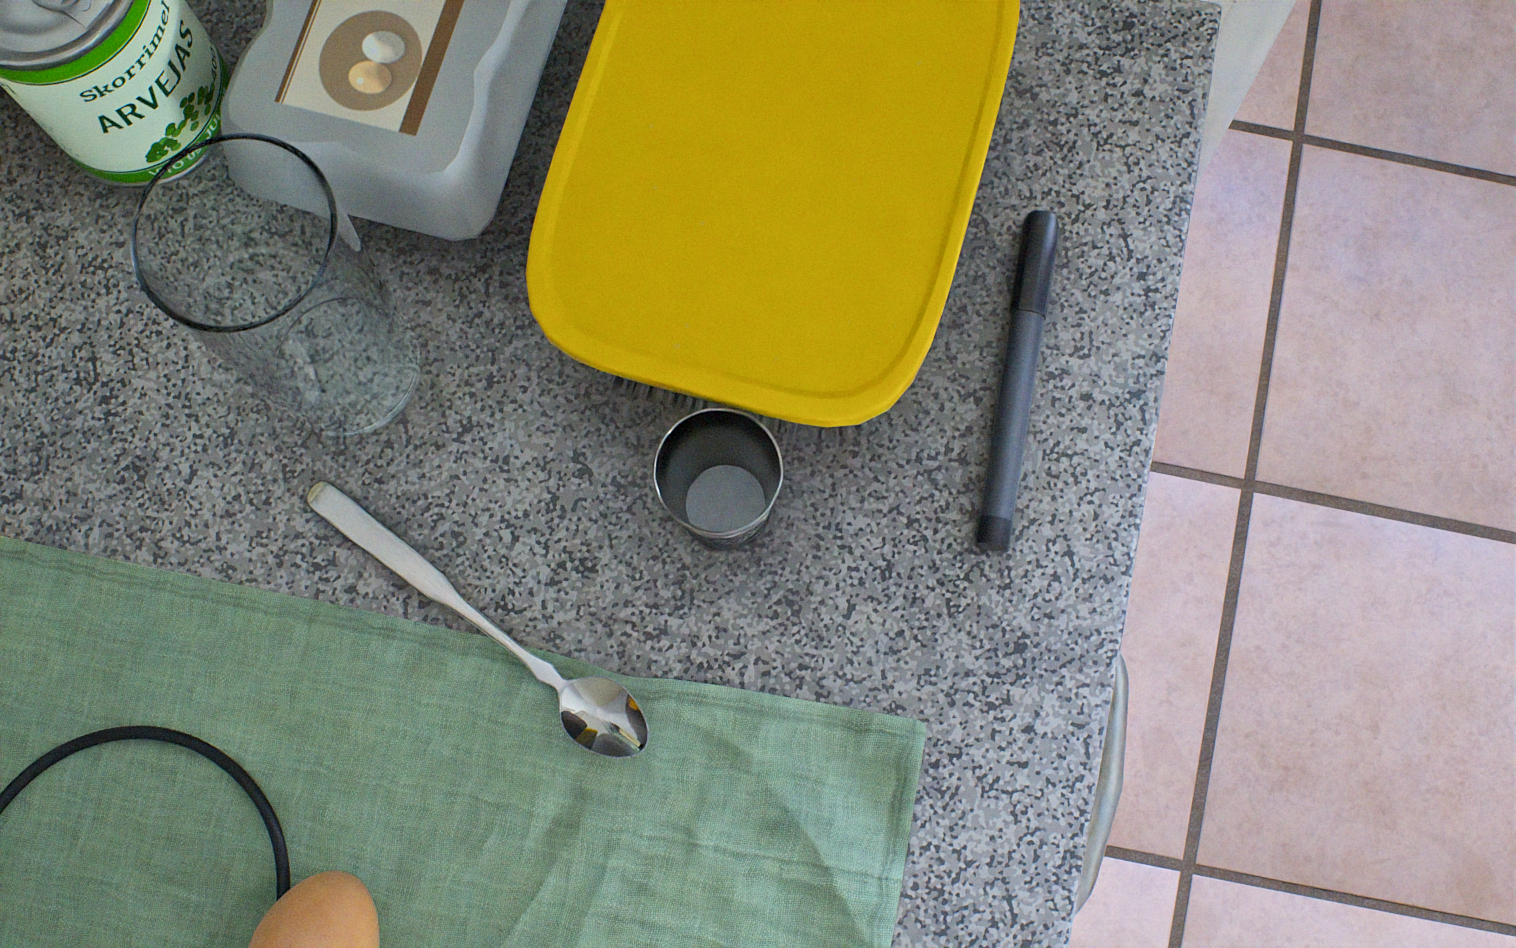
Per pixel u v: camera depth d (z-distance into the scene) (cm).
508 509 66.4
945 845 63.3
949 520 66.0
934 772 63.9
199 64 66.4
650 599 65.5
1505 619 154.6
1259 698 153.6
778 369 60.8
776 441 66.8
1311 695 153.5
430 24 63.5
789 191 62.2
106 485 66.9
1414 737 152.5
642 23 63.8
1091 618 65.0
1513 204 163.3
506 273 68.5
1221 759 152.4
